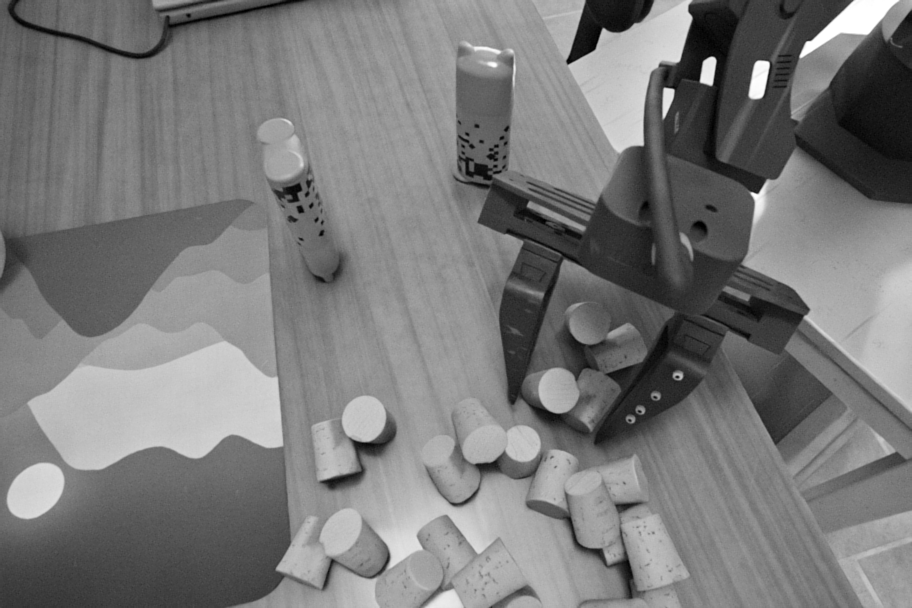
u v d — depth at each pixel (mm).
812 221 503
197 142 451
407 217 415
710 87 250
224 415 347
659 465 332
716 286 183
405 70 485
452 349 367
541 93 470
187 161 442
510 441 310
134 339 371
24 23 516
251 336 371
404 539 315
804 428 918
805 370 856
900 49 482
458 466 304
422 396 353
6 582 306
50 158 446
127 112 467
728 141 246
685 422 343
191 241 406
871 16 626
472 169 410
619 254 188
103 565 309
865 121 520
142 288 389
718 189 200
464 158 405
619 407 313
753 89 577
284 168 296
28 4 532
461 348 367
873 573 1020
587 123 454
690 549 311
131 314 380
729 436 339
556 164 436
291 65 490
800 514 318
